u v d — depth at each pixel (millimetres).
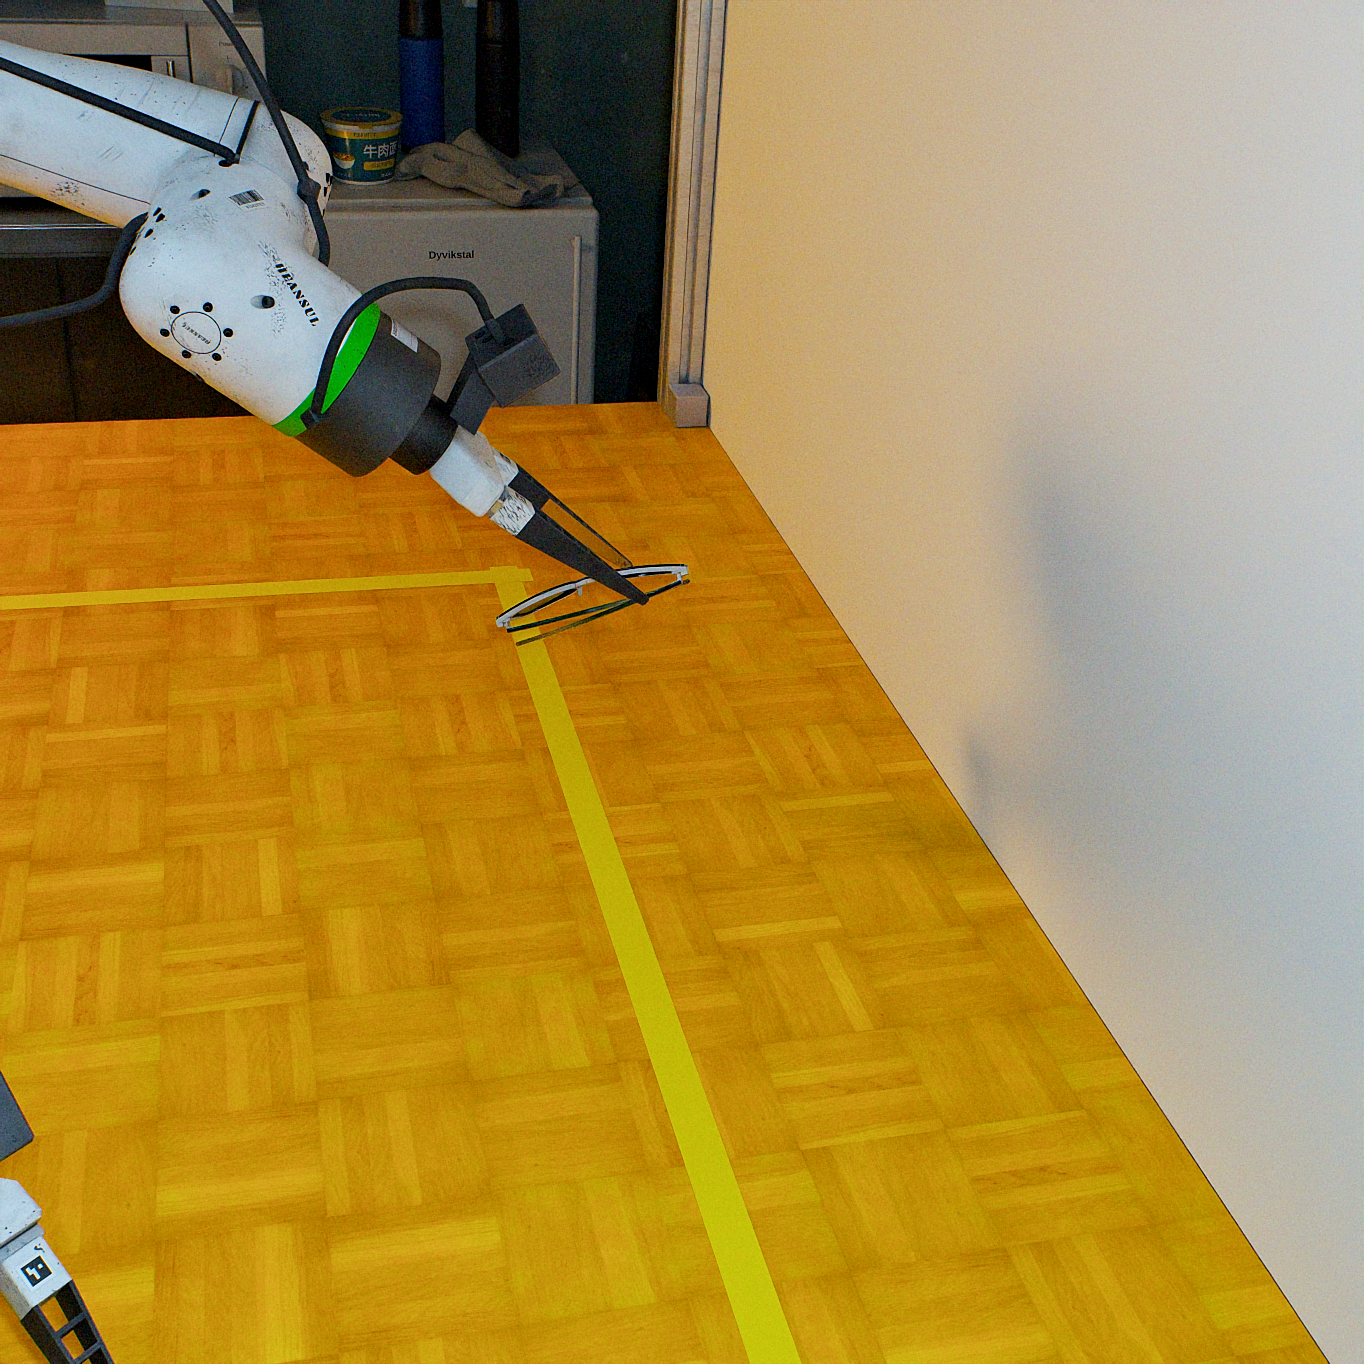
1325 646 805
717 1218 904
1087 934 1067
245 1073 977
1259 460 846
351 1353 819
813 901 1145
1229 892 903
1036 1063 1020
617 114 3214
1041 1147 961
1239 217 847
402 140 3016
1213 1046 930
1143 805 986
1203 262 882
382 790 1229
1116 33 951
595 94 3185
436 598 1486
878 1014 1050
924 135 1224
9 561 1502
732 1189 922
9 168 1103
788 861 1182
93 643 1387
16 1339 816
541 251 2797
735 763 1286
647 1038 1020
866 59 1324
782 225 1558
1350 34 754
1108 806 1027
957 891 1163
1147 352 944
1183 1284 883
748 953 1094
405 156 2848
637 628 1460
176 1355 813
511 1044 1010
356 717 1312
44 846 1150
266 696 1331
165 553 1532
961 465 1204
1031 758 1127
